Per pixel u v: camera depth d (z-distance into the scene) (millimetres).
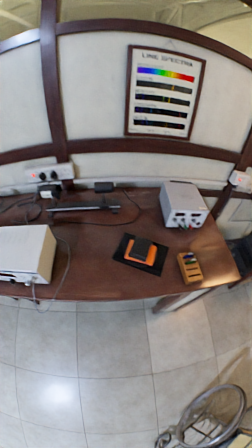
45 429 408
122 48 367
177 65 422
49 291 525
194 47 338
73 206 782
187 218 696
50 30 232
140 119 641
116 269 604
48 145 679
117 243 682
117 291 547
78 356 961
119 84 506
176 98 554
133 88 518
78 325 1137
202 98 547
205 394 667
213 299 1304
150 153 802
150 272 596
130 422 574
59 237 686
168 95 544
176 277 588
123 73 465
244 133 672
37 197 861
